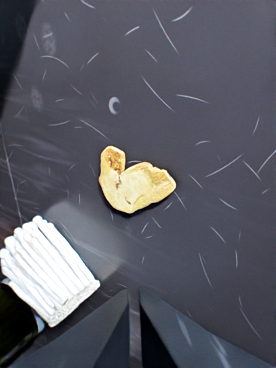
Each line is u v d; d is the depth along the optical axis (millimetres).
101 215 268
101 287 310
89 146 244
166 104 193
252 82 161
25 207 332
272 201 179
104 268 295
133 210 236
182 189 211
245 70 160
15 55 251
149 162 217
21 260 298
